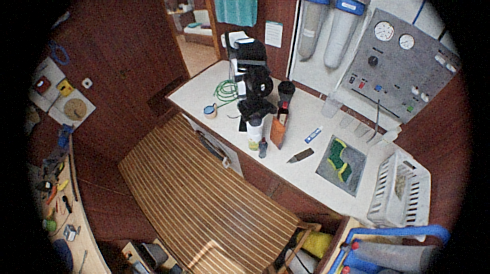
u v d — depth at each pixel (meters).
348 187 0.629
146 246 0.845
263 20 0.684
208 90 0.931
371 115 0.658
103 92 1.075
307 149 0.654
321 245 0.676
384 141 0.605
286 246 1.098
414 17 0.234
